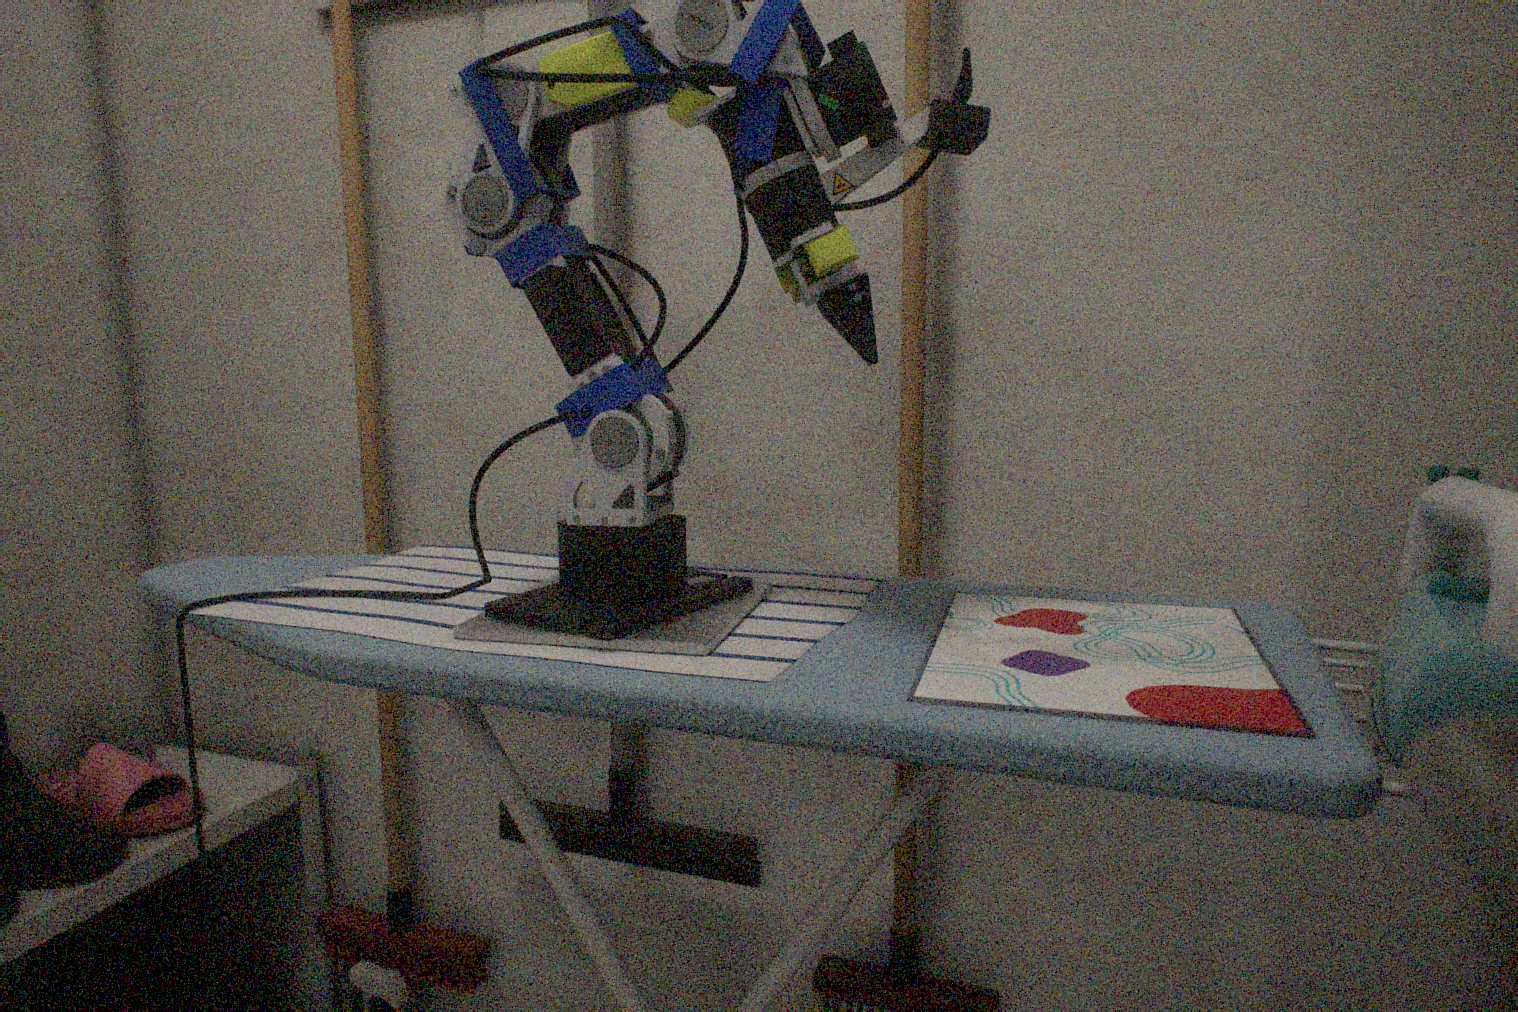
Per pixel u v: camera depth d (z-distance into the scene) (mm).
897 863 1119
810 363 1136
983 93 1029
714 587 822
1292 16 925
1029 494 1072
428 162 1274
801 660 697
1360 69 913
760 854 1251
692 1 692
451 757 1402
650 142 1165
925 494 1111
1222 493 1005
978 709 601
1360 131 920
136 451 1525
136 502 1529
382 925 1416
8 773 1215
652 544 777
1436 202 907
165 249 1451
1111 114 990
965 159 1045
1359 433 955
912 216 1011
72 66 1408
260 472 1449
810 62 759
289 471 1430
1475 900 979
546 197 762
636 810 1307
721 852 1195
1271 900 1045
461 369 1302
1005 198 1036
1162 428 1016
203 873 910
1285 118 939
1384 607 969
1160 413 1014
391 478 1368
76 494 1441
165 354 1481
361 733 1454
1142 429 1023
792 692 634
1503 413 913
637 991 868
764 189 716
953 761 583
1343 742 546
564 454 1266
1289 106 936
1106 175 1000
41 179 1376
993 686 632
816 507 1158
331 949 1440
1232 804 533
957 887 1166
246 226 1392
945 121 725
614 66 720
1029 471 1068
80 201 1427
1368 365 944
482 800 1394
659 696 647
